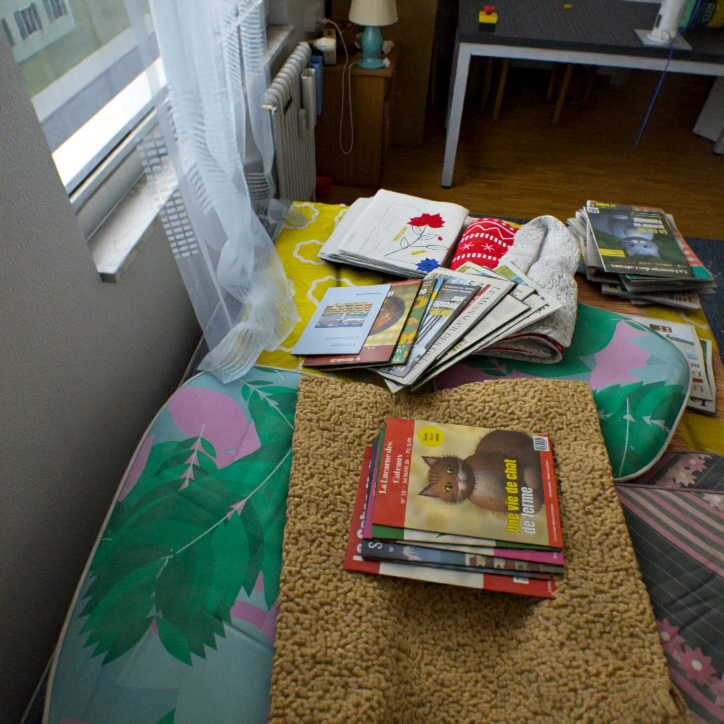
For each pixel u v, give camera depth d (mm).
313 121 2061
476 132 3215
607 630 747
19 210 796
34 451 895
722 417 1156
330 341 1224
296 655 726
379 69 2349
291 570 797
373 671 728
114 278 1027
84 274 976
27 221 815
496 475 910
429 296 1236
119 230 1113
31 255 833
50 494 951
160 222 1240
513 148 3090
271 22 2039
